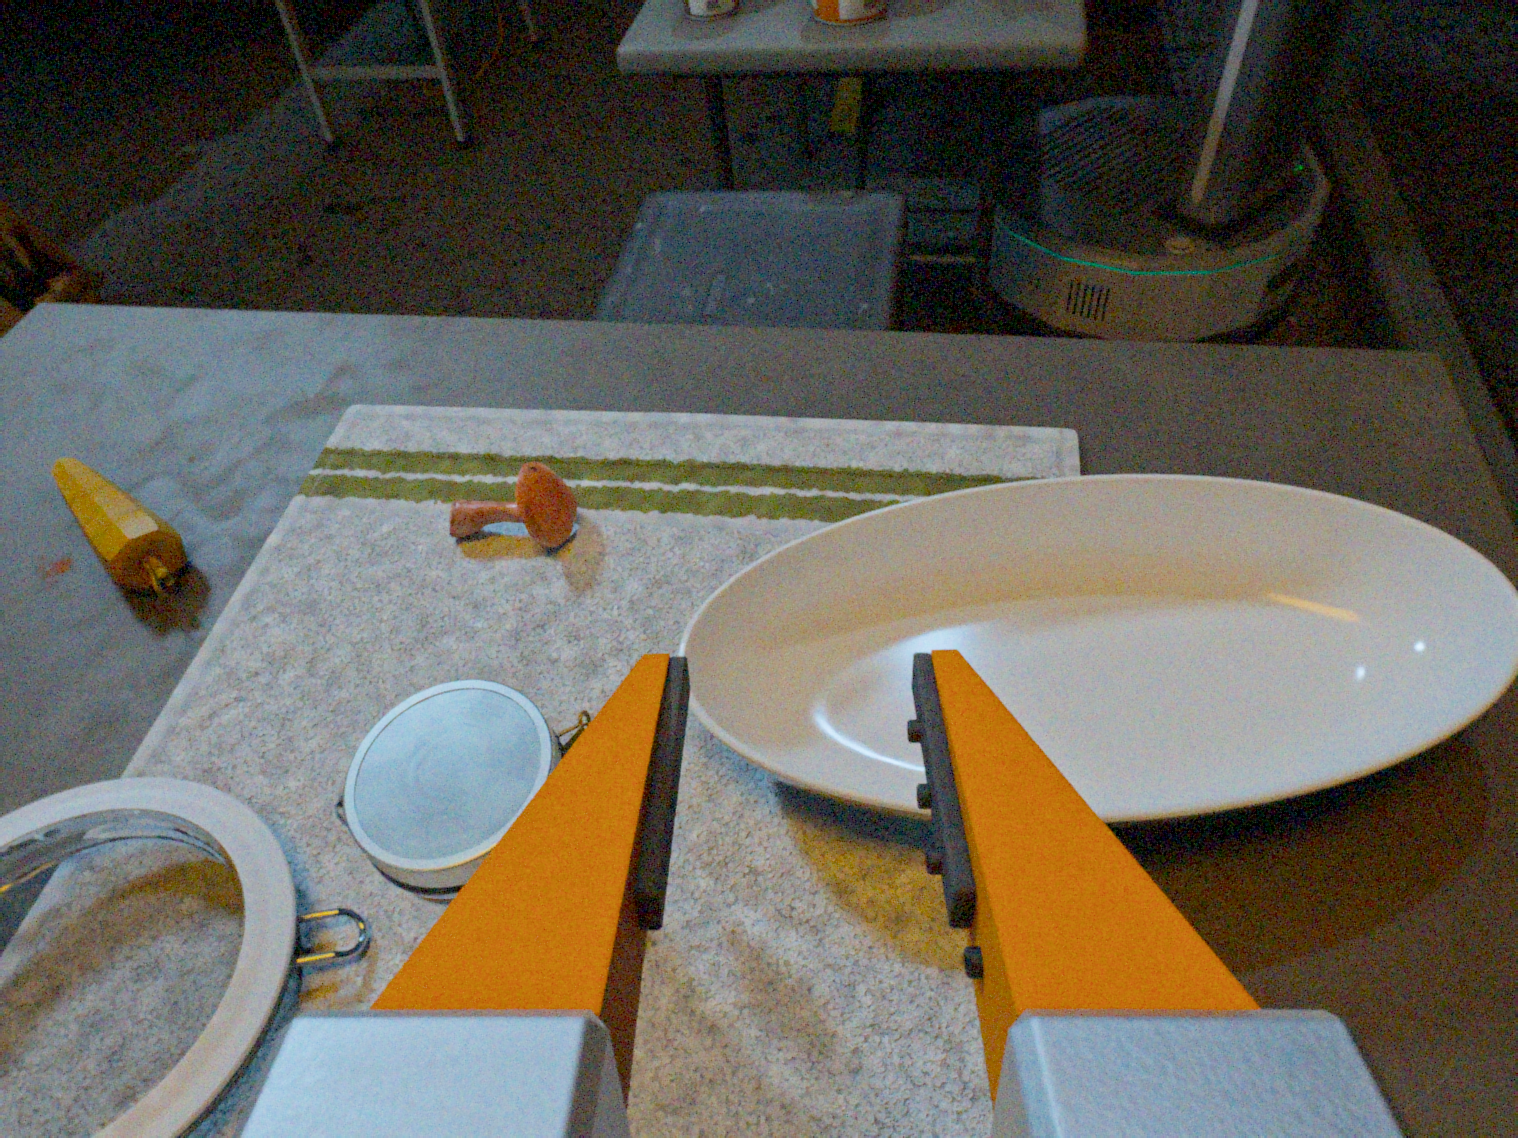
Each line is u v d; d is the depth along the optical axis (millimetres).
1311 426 447
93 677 419
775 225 1239
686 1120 285
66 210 2706
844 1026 297
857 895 322
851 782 337
